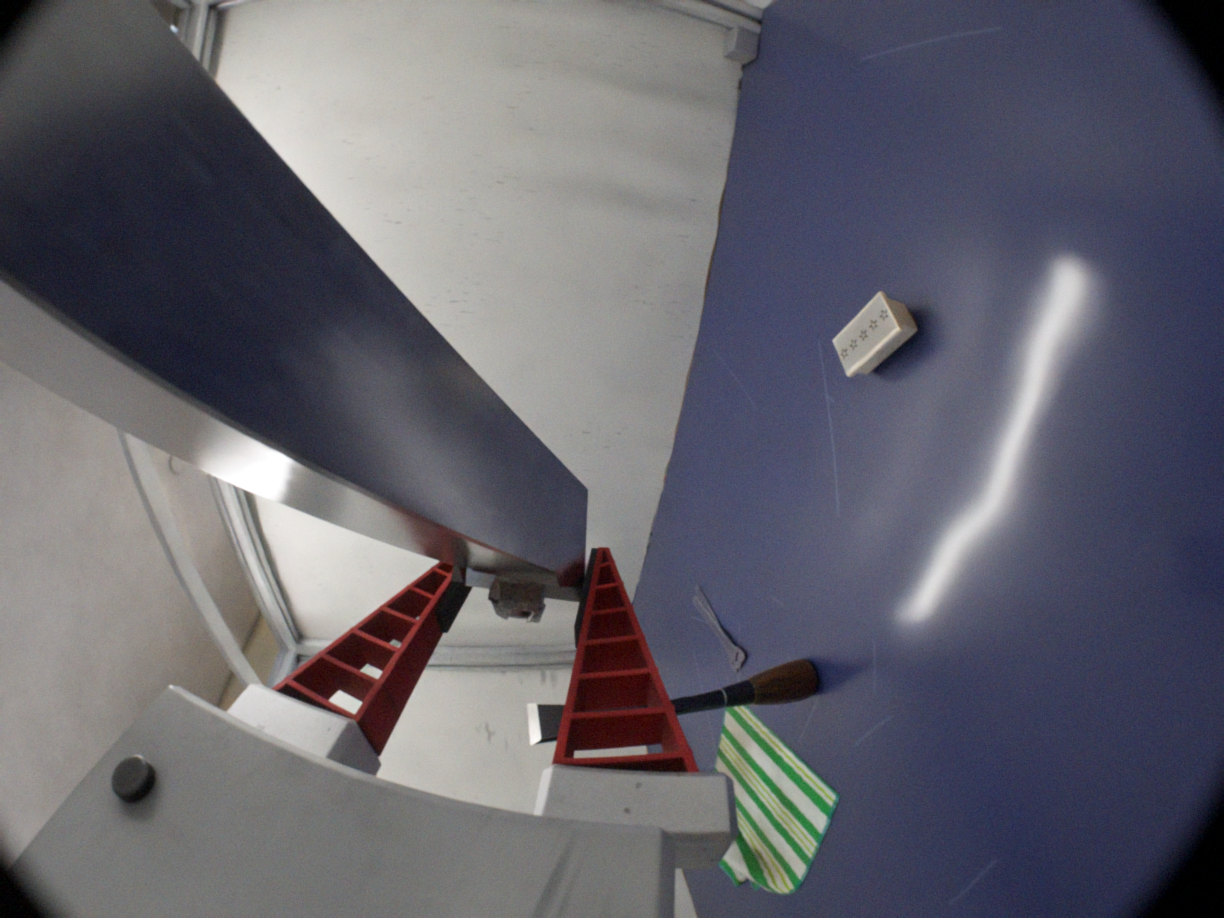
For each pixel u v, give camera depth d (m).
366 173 0.437
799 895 0.269
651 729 0.067
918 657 0.234
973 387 0.210
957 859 0.145
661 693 0.069
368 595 0.754
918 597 0.244
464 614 0.823
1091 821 0.078
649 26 0.398
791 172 0.379
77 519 0.694
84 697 0.587
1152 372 0.095
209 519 1.430
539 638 0.895
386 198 0.457
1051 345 0.153
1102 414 0.125
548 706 0.305
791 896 0.279
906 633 0.249
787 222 0.397
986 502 0.199
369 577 0.735
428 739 0.687
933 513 0.240
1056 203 0.132
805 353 0.384
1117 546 0.113
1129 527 0.107
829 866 0.251
